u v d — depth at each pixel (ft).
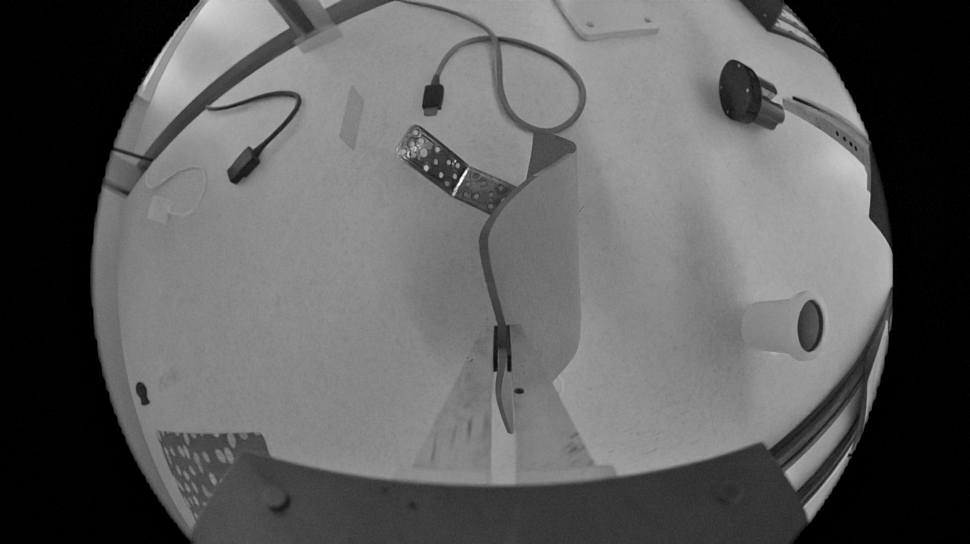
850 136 0.340
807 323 0.714
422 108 1.102
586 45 1.084
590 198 1.012
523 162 1.044
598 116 1.043
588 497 0.187
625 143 1.023
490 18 1.136
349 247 1.062
